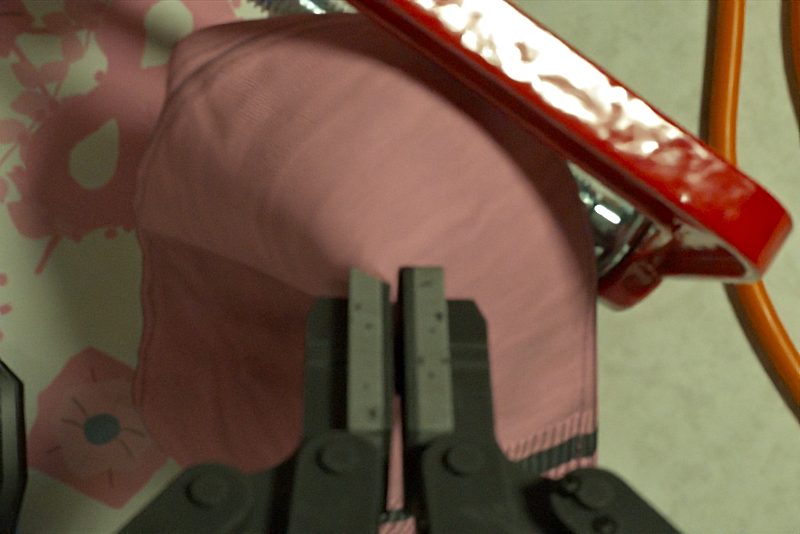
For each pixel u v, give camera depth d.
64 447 0.356
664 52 0.370
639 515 0.219
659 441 0.360
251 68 0.285
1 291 0.359
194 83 0.291
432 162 0.271
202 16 0.367
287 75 0.281
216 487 0.218
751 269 0.284
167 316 0.357
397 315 0.251
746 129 0.369
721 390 0.362
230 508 0.217
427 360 0.240
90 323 0.359
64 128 0.363
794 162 0.368
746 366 0.363
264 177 0.272
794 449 0.361
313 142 0.269
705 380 0.362
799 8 0.366
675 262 0.327
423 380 0.237
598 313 0.363
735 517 0.359
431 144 0.273
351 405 0.233
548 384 0.322
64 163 0.363
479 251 0.277
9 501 0.342
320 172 0.265
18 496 0.349
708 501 0.359
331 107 0.273
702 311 0.364
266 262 0.287
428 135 0.274
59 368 0.357
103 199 0.362
